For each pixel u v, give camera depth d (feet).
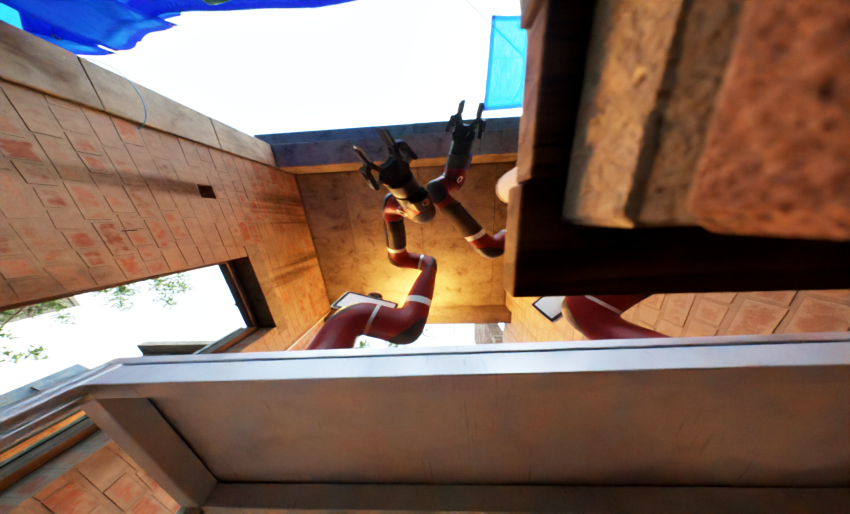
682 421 0.950
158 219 3.729
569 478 1.141
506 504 1.095
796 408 0.894
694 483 1.113
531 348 0.846
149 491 3.399
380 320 1.924
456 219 2.352
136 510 3.241
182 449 1.135
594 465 1.091
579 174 0.395
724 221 0.212
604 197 0.341
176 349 8.730
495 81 5.882
